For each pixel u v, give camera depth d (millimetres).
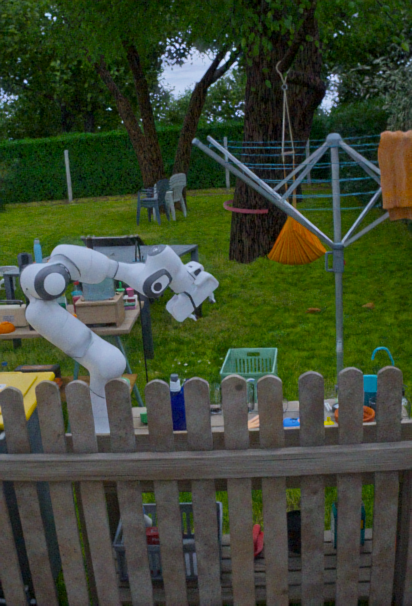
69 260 2052
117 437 1979
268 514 1996
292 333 5952
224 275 8483
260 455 1904
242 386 1902
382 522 1968
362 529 2484
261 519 3170
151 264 2239
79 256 2078
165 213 15551
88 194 22274
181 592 2097
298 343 5744
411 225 10812
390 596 2032
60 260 2056
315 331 5871
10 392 1977
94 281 2134
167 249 2246
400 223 11423
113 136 21714
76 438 1993
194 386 1916
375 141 13444
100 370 2091
